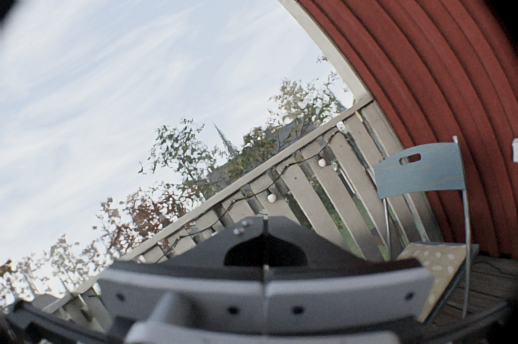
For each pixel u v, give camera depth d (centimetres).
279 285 5.5
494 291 73.5
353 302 5.3
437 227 129.2
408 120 114.8
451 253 67.0
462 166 57.1
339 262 7.9
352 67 128.5
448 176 62.6
